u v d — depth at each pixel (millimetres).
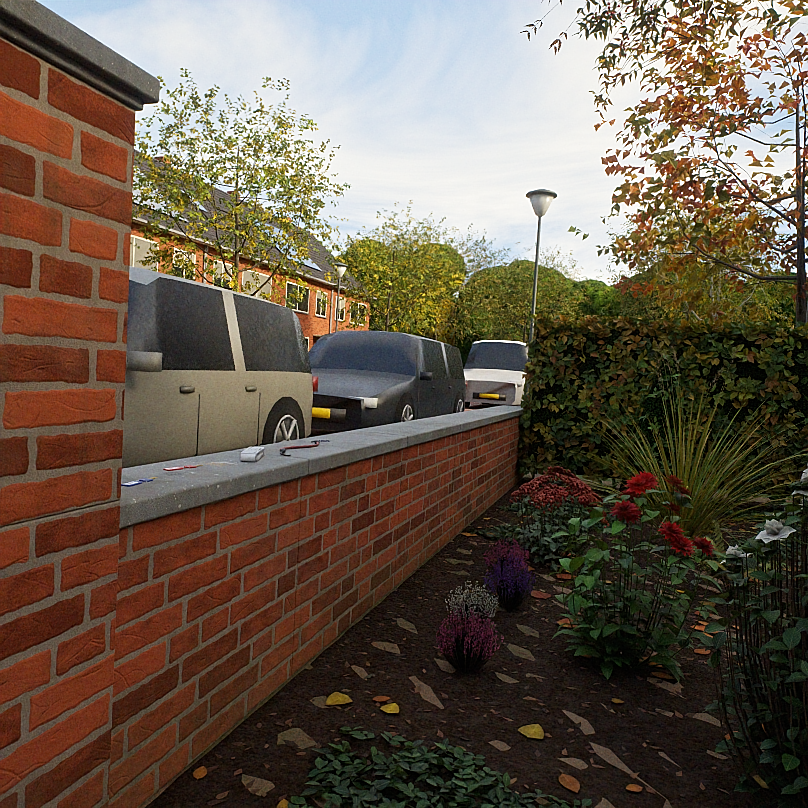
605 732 1707
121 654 1230
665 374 4527
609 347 5267
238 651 1616
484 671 2012
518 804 1371
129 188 1084
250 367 5167
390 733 1616
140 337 4052
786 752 1267
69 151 966
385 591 2619
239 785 1407
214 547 1487
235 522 1561
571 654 2176
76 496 1027
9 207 882
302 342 6165
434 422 3466
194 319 4596
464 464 3744
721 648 2309
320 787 1391
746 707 1375
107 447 1081
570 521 2169
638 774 1534
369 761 1518
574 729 1714
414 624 2358
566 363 5349
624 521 1996
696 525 3590
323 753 1536
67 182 967
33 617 968
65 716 1039
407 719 1713
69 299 986
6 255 883
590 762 1570
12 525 925
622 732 1711
